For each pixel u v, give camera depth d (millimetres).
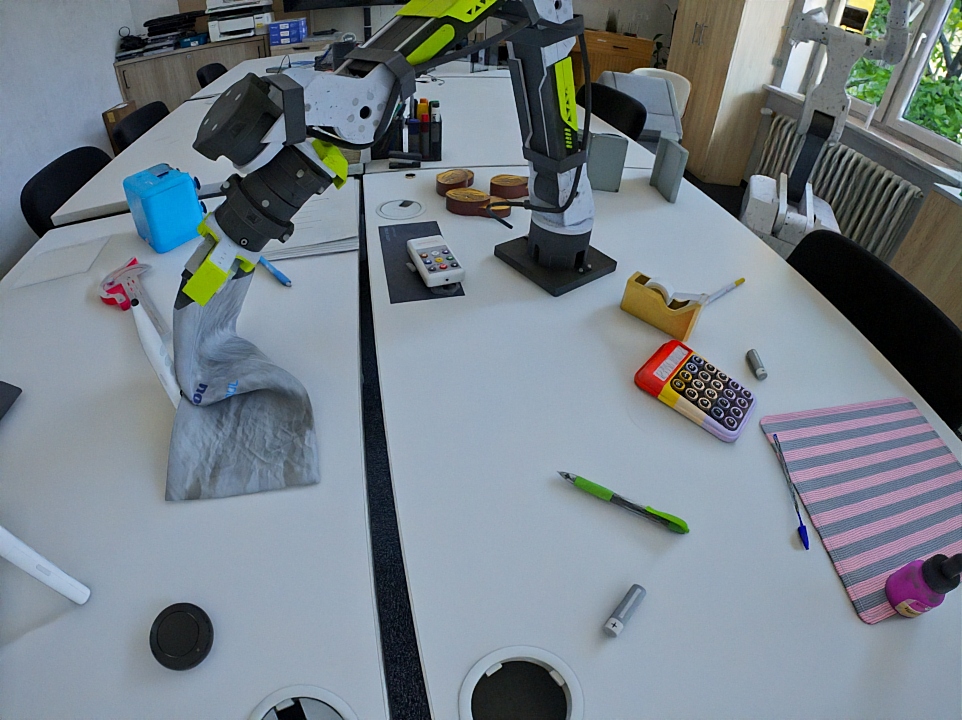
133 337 579
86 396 494
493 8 360
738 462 466
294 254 732
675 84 2639
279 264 718
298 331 601
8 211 1646
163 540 375
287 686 300
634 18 3317
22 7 1526
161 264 719
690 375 531
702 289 709
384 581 1055
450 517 414
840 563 369
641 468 460
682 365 546
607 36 3094
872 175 1935
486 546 395
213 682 293
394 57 331
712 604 353
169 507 401
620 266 740
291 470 438
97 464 425
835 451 473
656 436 490
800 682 295
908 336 614
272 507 416
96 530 370
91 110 2269
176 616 314
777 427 499
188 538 381
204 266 308
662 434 493
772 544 393
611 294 679
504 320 621
